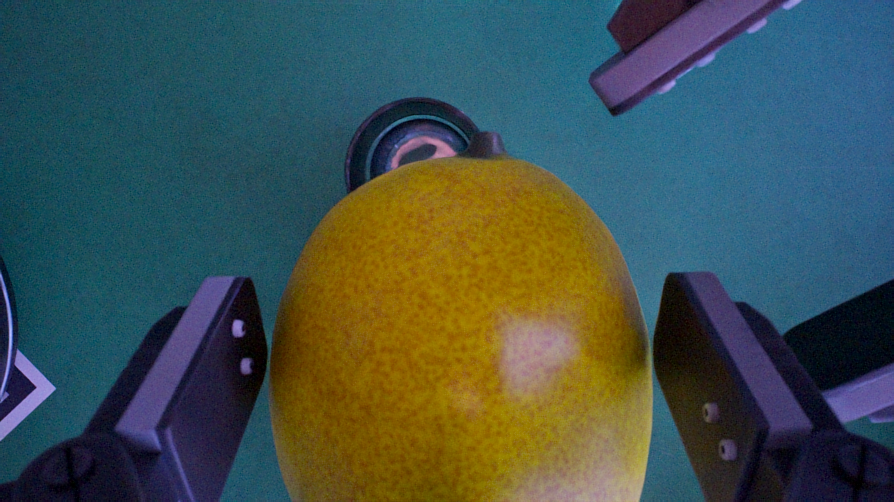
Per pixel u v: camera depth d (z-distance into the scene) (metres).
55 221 0.396
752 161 0.383
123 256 0.398
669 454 0.407
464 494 0.092
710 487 0.091
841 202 0.385
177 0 0.378
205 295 0.102
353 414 0.095
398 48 0.379
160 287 0.400
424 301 0.094
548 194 0.108
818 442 0.072
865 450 0.069
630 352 0.107
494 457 0.092
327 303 0.101
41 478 0.070
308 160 0.389
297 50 0.381
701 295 0.099
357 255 0.101
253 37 0.380
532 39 0.377
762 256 0.390
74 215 0.396
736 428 0.082
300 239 0.395
